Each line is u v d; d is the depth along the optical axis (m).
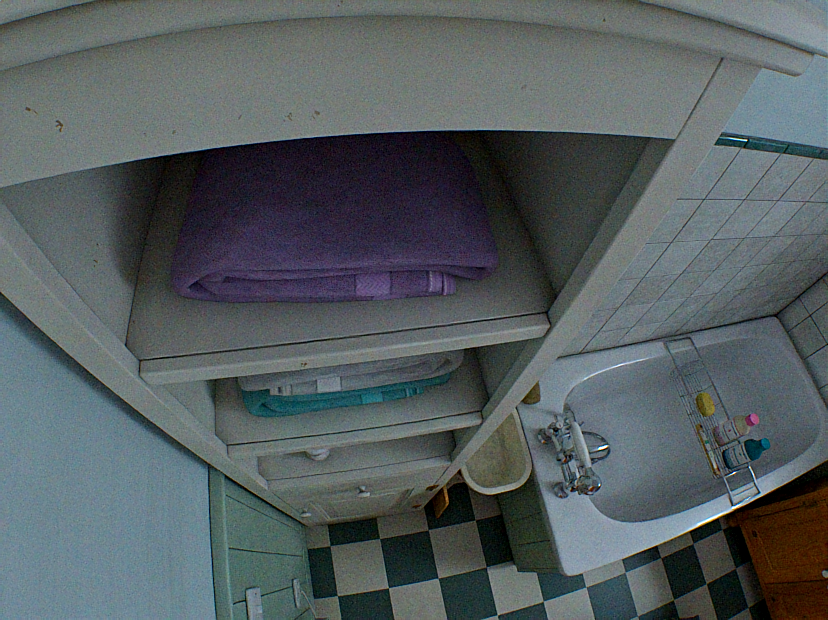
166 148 0.169
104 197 0.332
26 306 0.228
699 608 1.440
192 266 0.343
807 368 1.513
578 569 1.075
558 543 1.117
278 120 0.171
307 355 0.366
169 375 0.348
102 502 0.340
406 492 1.178
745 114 0.648
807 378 1.487
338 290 0.380
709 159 0.730
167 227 0.434
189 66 0.141
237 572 0.662
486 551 1.581
